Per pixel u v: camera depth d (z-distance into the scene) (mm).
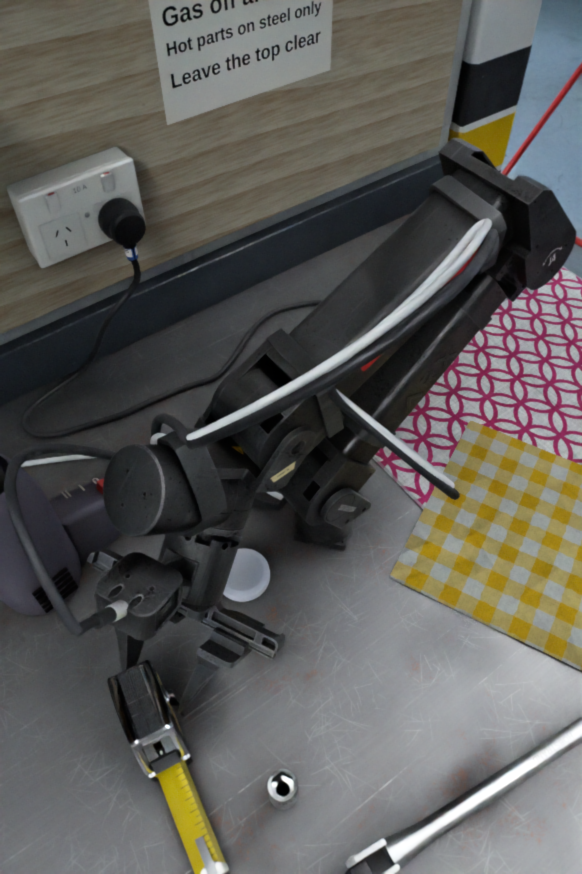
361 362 339
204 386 805
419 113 882
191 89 665
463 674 594
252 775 544
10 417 777
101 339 735
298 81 736
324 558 665
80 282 737
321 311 478
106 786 539
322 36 715
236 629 519
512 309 884
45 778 542
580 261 2366
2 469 569
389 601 637
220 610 521
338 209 917
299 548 672
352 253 959
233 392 473
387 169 957
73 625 387
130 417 776
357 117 822
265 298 901
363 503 607
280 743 559
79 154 640
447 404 784
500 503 699
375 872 501
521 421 768
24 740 560
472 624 622
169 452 451
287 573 655
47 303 729
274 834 517
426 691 585
